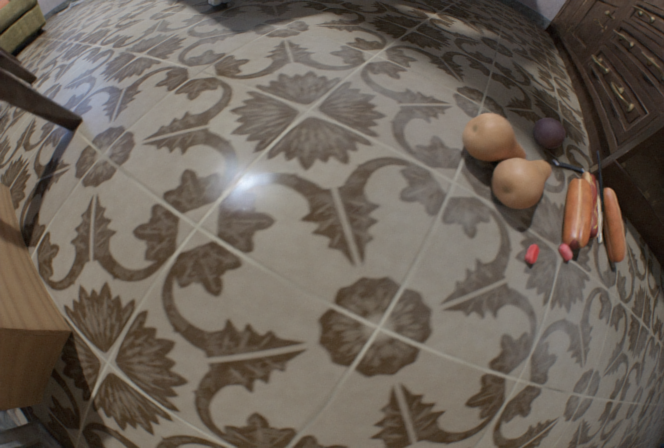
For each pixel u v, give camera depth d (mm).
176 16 411
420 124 326
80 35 393
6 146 221
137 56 335
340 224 257
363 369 205
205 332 199
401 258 251
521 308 244
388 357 211
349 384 197
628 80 252
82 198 224
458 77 395
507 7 913
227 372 187
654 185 247
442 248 261
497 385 205
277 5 448
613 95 316
